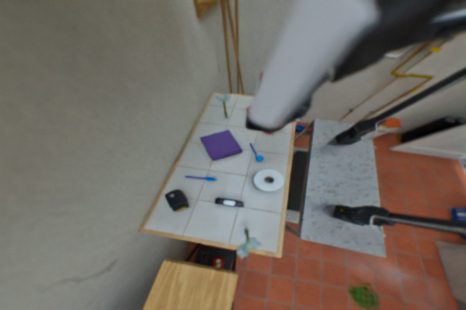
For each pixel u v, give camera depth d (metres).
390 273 0.959
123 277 0.416
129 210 0.371
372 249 0.487
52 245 0.227
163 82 0.371
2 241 0.175
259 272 0.961
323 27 0.086
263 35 0.792
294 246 1.031
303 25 0.089
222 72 0.791
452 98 0.996
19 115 0.163
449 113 1.132
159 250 0.599
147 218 0.436
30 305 0.219
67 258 0.253
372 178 0.605
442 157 1.368
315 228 0.517
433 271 0.963
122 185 0.329
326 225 0.521
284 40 0.103
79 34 0.194
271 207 0.448
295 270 0.966
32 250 0.205
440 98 1.011
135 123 0.320
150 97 0.342
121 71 0.261
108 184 0.294
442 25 0.189
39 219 0.203
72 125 0.212
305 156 1.018
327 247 1.028
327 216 0.536
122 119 0.287
